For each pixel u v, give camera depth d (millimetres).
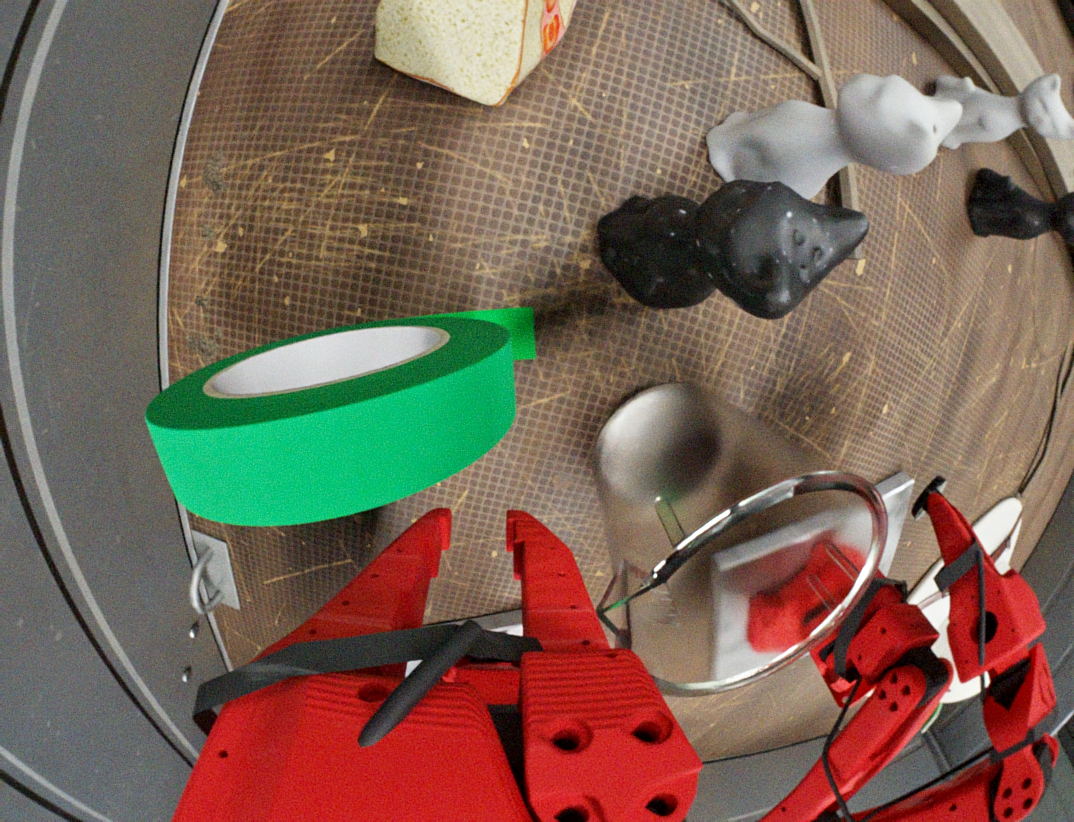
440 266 172
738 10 109
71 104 68
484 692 198
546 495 217
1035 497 231
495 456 208
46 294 97
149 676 188
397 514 224
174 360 190
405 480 87
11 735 55
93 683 130
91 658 133
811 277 71
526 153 152
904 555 246
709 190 154
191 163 148
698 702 315
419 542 95
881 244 153
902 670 106
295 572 248
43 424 108
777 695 325
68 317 113
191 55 116
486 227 165
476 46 107
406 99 142
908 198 139
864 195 144
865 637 140
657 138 146
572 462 209
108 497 158
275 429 72
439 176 156
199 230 162
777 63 122
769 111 108
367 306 179
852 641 147
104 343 141
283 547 239
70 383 122
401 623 76
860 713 116
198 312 179
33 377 99
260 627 278
